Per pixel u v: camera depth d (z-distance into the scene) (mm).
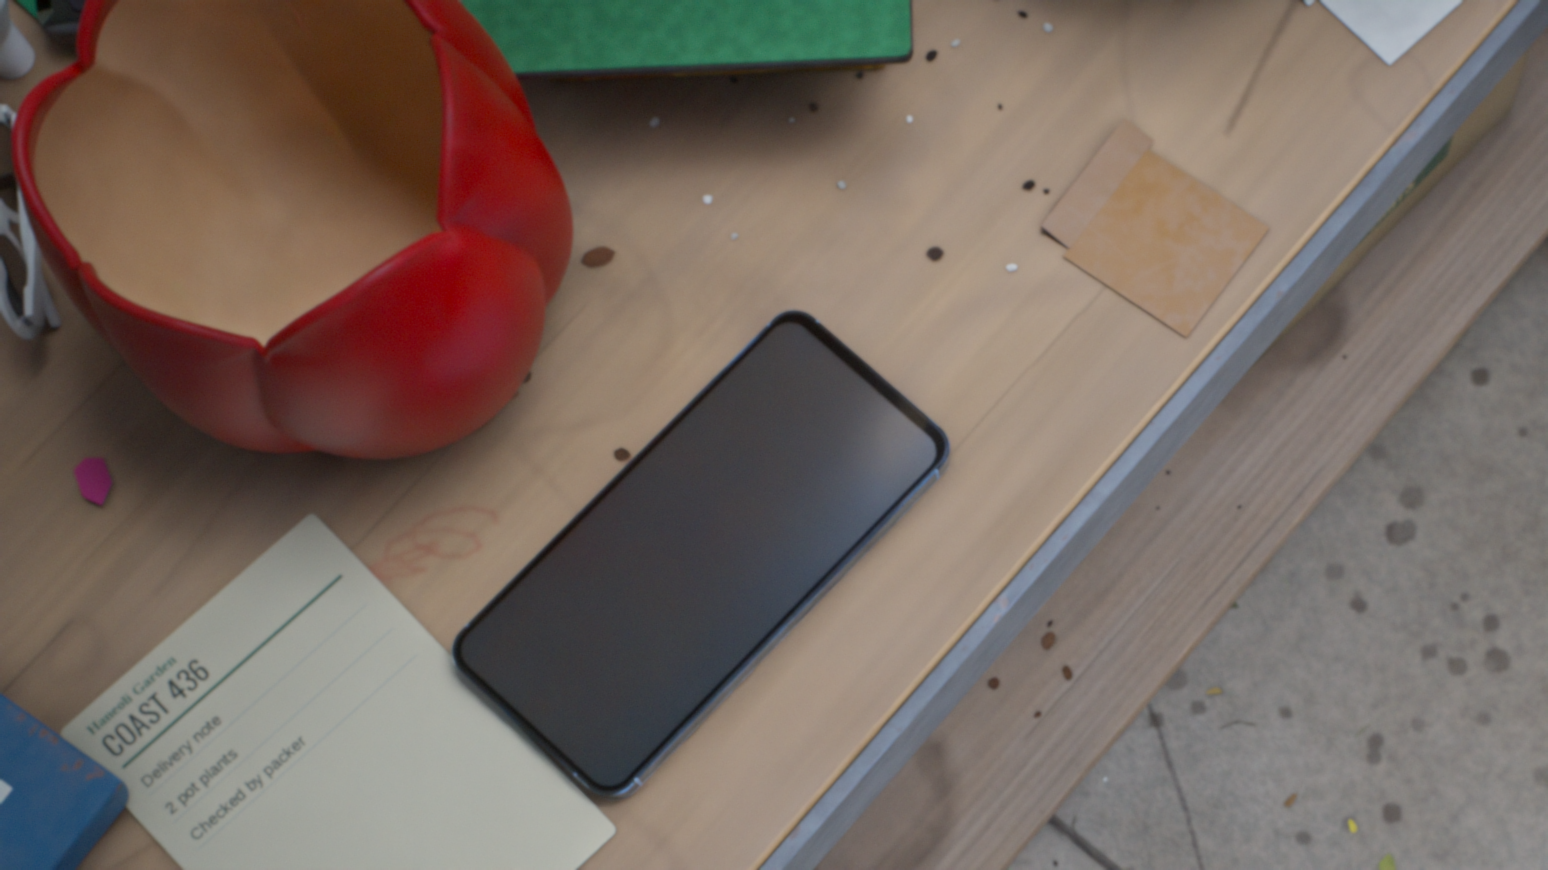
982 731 1363
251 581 690
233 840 673
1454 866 1590
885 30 671
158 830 674
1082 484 697
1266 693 1616
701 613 680
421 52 680
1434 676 1619
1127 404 702
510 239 632
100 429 701
